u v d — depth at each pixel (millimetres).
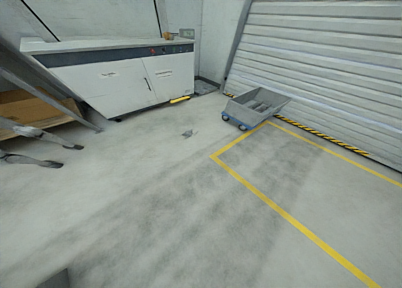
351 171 976
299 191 844
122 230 654
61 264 558
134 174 881
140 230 657
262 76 1269
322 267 587
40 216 682
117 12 982
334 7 716
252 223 701
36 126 897
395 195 853
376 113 872
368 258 617
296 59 986
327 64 882
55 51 623
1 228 639
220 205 760
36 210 701
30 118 903
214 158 1009
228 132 1243
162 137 1154
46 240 613
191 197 787
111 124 1255
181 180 864
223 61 1562
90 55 721
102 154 991
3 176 831
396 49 667
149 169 914
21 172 856
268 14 940
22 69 932
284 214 740
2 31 765
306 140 1207
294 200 800
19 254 575
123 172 888
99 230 650
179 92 1424
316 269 581
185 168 933
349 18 709
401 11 595
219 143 1131
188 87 1446
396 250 643
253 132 1260
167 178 870
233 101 1010
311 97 1084
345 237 673
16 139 1063
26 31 814
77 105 1177
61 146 1030
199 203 764
